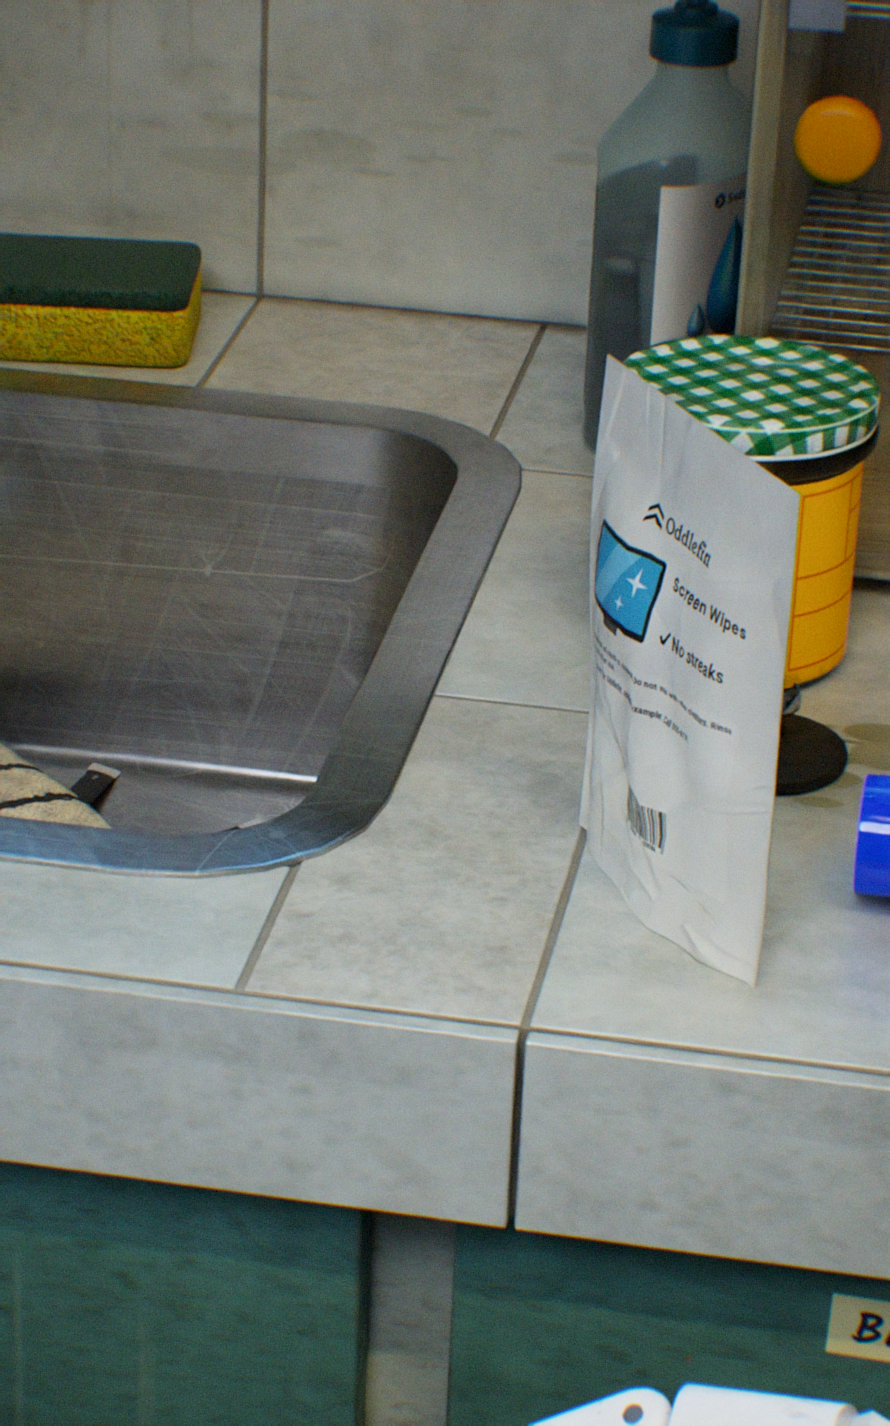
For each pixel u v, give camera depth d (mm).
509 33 1443
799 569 1160
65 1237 1058
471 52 1449
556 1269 1031
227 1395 1071
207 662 1423
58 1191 1051
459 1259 1036
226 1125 1010
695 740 998
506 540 1289
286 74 1467
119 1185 1046
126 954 1013
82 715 1441
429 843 1080
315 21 1455
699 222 1309
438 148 1468
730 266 1330
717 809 999
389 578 1393
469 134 1464
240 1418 1074
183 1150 1016
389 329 1481
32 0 1473
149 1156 1019
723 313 1336
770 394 1158
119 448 1398
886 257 1324
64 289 1417
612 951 1025
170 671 1427
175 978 1002
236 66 1469
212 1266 1052
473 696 1172
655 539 1011
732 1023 991
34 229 1515
